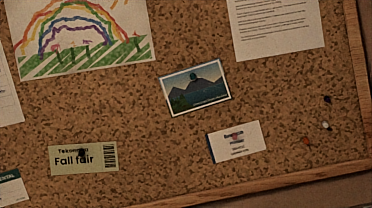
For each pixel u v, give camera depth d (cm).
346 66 134.0
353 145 137.0
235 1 131.4
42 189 138.3
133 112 135.5
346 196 140.3
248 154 137.2
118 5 131.4
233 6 131.6
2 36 132.5
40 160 137.2
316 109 135.6
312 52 133.4
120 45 132.9
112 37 132.6
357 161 137.0
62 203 138.9
